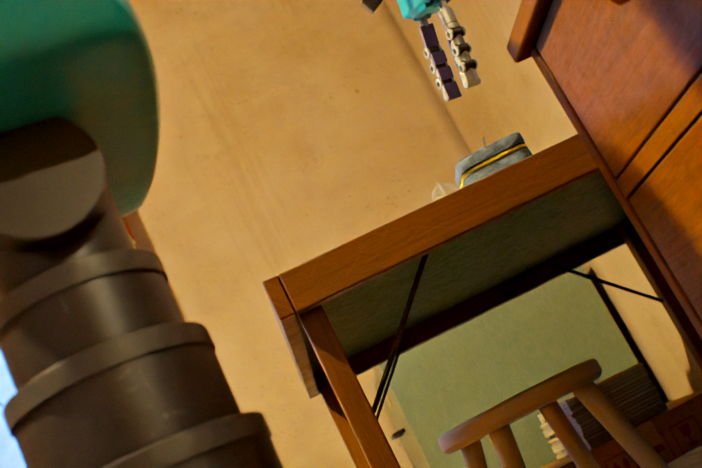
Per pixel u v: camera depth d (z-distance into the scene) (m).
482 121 2.782
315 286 1.133
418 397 2.328
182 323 0.599
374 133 3.072
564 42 0.899
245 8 3.201
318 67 3.139
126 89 0.623
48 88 0.580
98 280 0.590
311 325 1.144
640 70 0.785
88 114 0.630
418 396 2.329
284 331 1.193
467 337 2.372
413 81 3.127
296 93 3.111
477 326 2.381
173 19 3.186
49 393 0.557
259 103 3.099
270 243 2.961
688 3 0.676
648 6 0.729
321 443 2.784
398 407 2.383
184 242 2.959
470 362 2.354
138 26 0.578
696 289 0.867
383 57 3.151
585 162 1.182
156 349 0.573
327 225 2.979
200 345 0.606
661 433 1.905
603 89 0.865
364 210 2.995
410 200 3.006
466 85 1.256
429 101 3.106
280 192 3.010
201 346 0.607
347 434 1.814
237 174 3.027
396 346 1.150
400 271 1.376
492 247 1.539
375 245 1.149
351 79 3.127
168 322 0.609
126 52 0.584
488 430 1.386
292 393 2.826
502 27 2.308
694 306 0.887
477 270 1.670
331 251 1.146
